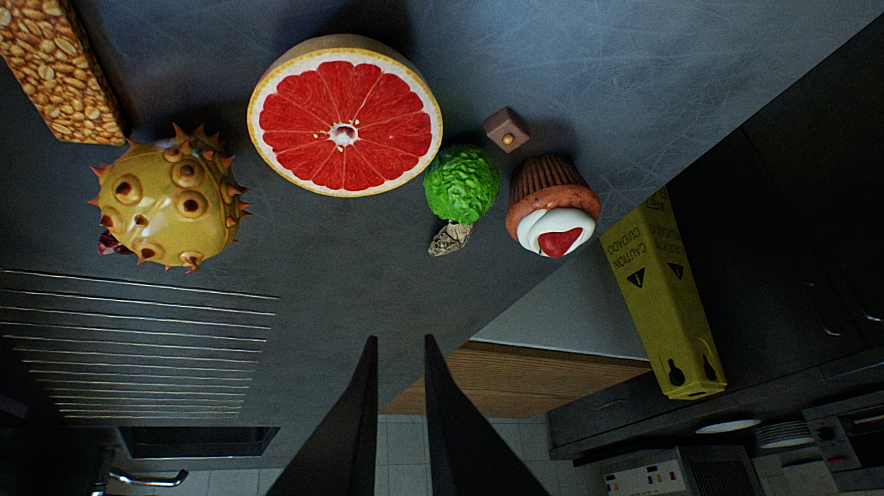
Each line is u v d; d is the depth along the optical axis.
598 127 0.367
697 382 1.053
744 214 1.460
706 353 1.109
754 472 1.880
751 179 1.456
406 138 0.288
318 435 0.123
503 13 0.280
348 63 0.243
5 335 0.582
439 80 0.317
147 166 0.293
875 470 1.234
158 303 0.544
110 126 0.308
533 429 2.098
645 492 1.831
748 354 1.389
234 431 1.429
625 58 0.314
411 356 0.776
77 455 1.189
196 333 0.627
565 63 0.314
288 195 0.404
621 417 1.777
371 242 0.477
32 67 0.268
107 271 0.481
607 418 1.837
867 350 1.114
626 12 0.286
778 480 1.799
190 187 0.294
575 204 0.361
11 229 0.410
